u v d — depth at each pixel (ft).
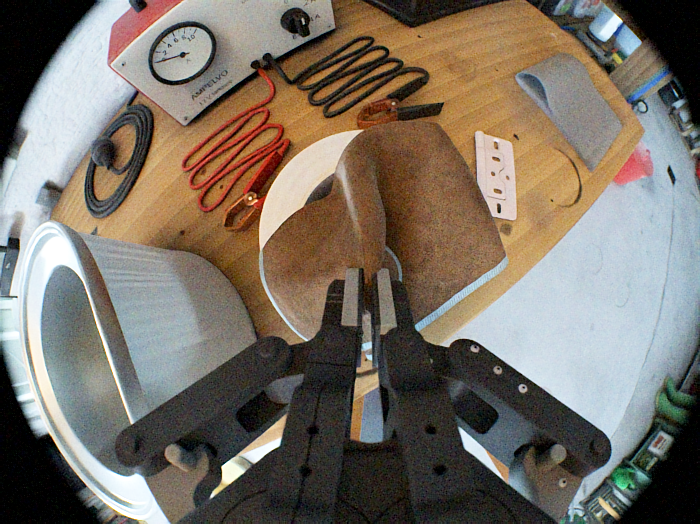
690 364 2.596
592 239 3.197
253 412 0.222
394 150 0.444
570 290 3.181
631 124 0.613
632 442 2.701
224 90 0.662
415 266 0.462
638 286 3.043
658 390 2.747
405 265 0.466
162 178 0.712
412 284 0.462
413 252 0.464
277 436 0.632
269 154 0.687
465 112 0.660
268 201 0.509
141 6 0.293
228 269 0.672
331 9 0.578
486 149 0.636
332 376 0.200
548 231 0.622
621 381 2.936
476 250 0.441
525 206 0.631
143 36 0.311
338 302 0.313
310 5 0.527
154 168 0.719
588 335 3.097
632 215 3.139
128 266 0.330
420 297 0.463
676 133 3.042
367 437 2.460
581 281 3.172
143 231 0.704
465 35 0.681
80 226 0.744
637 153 2.392
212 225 0.684
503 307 3.251
